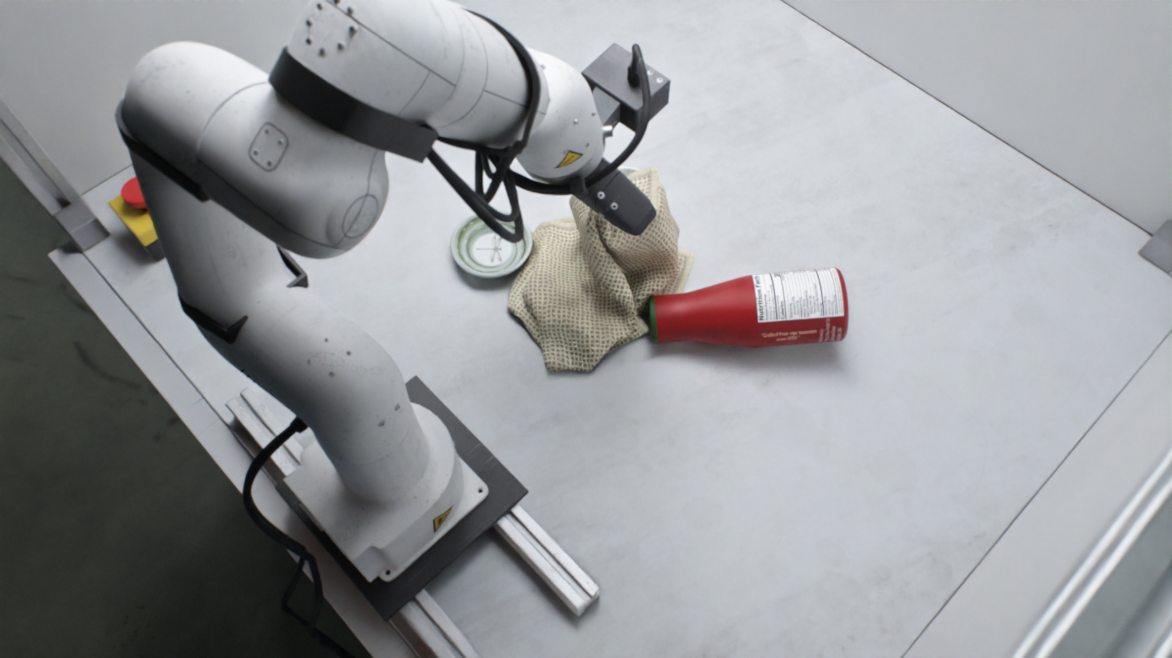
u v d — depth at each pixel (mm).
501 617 855
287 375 638
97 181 1113
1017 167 1122
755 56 1220
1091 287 1034
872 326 1010
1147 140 1000
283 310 654
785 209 1092
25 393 1884
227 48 1123
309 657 1619
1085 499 667
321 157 470
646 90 718
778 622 851
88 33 984
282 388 644
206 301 645
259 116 480
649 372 983
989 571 788
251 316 652
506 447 941
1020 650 300
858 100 1179
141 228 1017
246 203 487
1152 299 1026
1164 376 798
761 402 965
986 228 1076
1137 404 805
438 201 1101
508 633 848
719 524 898
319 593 828
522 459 934
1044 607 315
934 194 1102
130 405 1869
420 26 471
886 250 1061
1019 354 992
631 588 868
